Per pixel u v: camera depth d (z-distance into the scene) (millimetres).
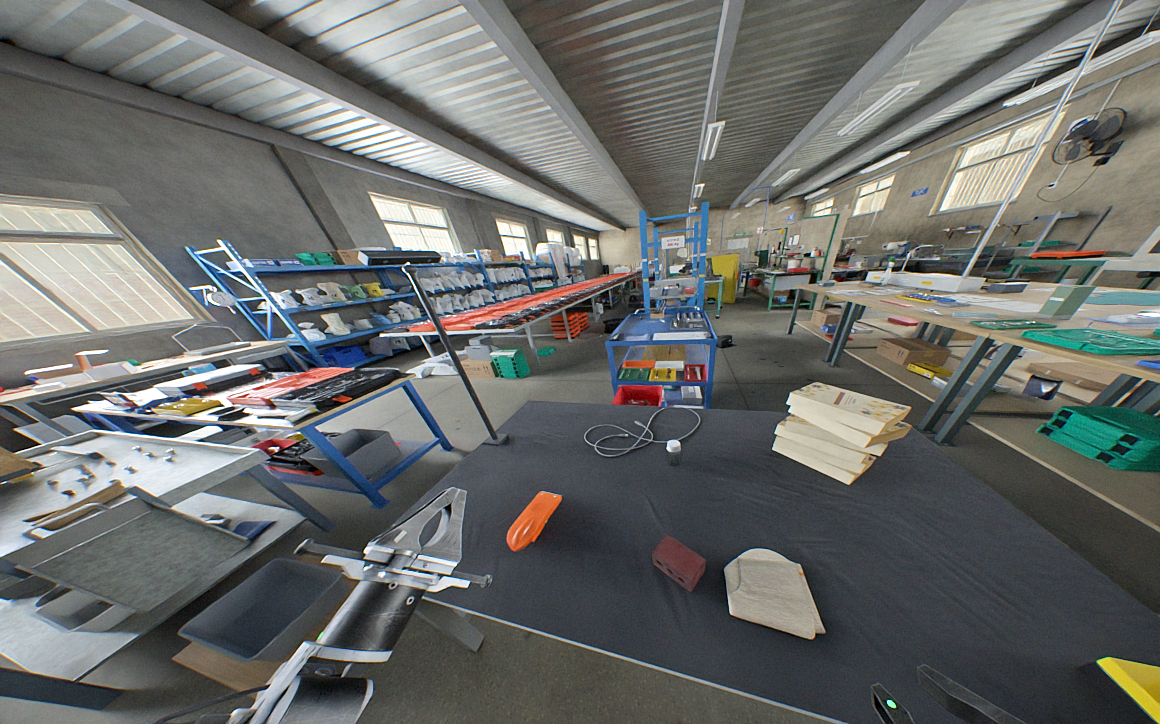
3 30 2010
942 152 5660
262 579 961
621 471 748
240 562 1098
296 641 815
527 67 2540
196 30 1915
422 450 1713
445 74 2897
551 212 10321
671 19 2494
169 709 809
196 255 2914
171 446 1262
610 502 654
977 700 221
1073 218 3729
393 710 766
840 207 9250
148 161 2727
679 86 3434
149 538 824
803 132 5007
